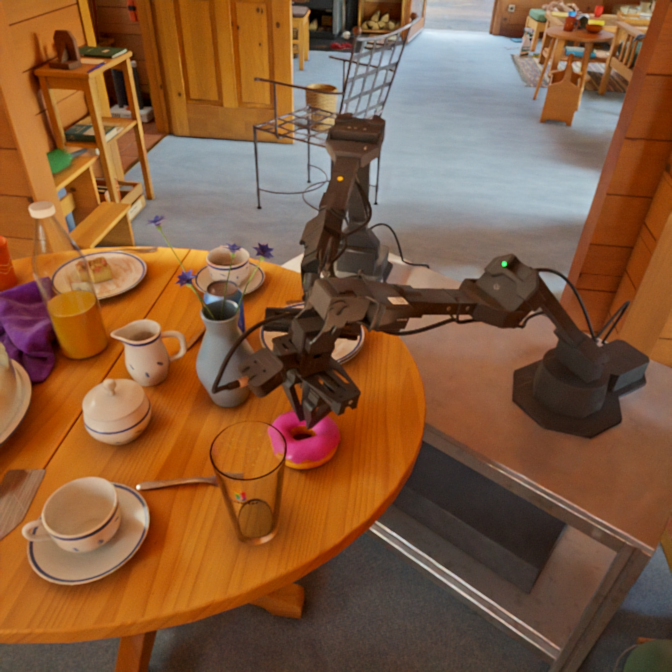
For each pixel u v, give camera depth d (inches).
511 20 268.19
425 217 120.49
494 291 34.06
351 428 35.18
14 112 74.15
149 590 26.86
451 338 51.04
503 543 49.77
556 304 36.08
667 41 59.35
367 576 57.52
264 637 52.63
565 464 40.11
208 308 31.42
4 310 40.83
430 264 105.50
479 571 51.93
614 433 42.53
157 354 36.46
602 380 42.28
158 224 30.63
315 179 134.64
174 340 41.49
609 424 42.75
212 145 150.36
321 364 29.76
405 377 38.96
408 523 55.68
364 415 36.07
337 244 37.62
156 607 26.24
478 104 184.75
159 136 154.76
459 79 208.43
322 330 27.65
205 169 137.73
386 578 57.40
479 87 200.65
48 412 35.62
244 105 147.73
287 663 50.92
